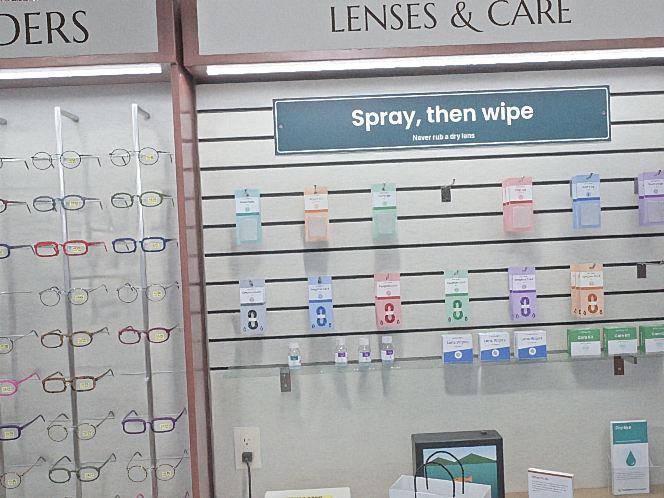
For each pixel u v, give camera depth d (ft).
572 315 5.850
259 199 5.662
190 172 5.565
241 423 5.910
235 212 5.860
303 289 5.891
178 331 5.883
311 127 5.844
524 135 5.889
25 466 5.592
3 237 5.826
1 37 5.134
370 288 5.904
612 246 5.944
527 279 5.633
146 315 5.437
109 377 5.880
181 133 5.257
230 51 5.306
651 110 5.919
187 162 5.452
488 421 5.960
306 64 5.427
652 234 5.982
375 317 5.912
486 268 5.923
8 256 5.327
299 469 5.933
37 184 5.820
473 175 5.898
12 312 5.845
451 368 5.940
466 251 5.915
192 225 5.546
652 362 5.980
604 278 5.950
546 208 5.921
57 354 5.864
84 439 5.378
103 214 5.840
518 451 5.974
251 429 5.897
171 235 5.859
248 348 5.894
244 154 5.848
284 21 5.310
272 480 5.930
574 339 5.687
